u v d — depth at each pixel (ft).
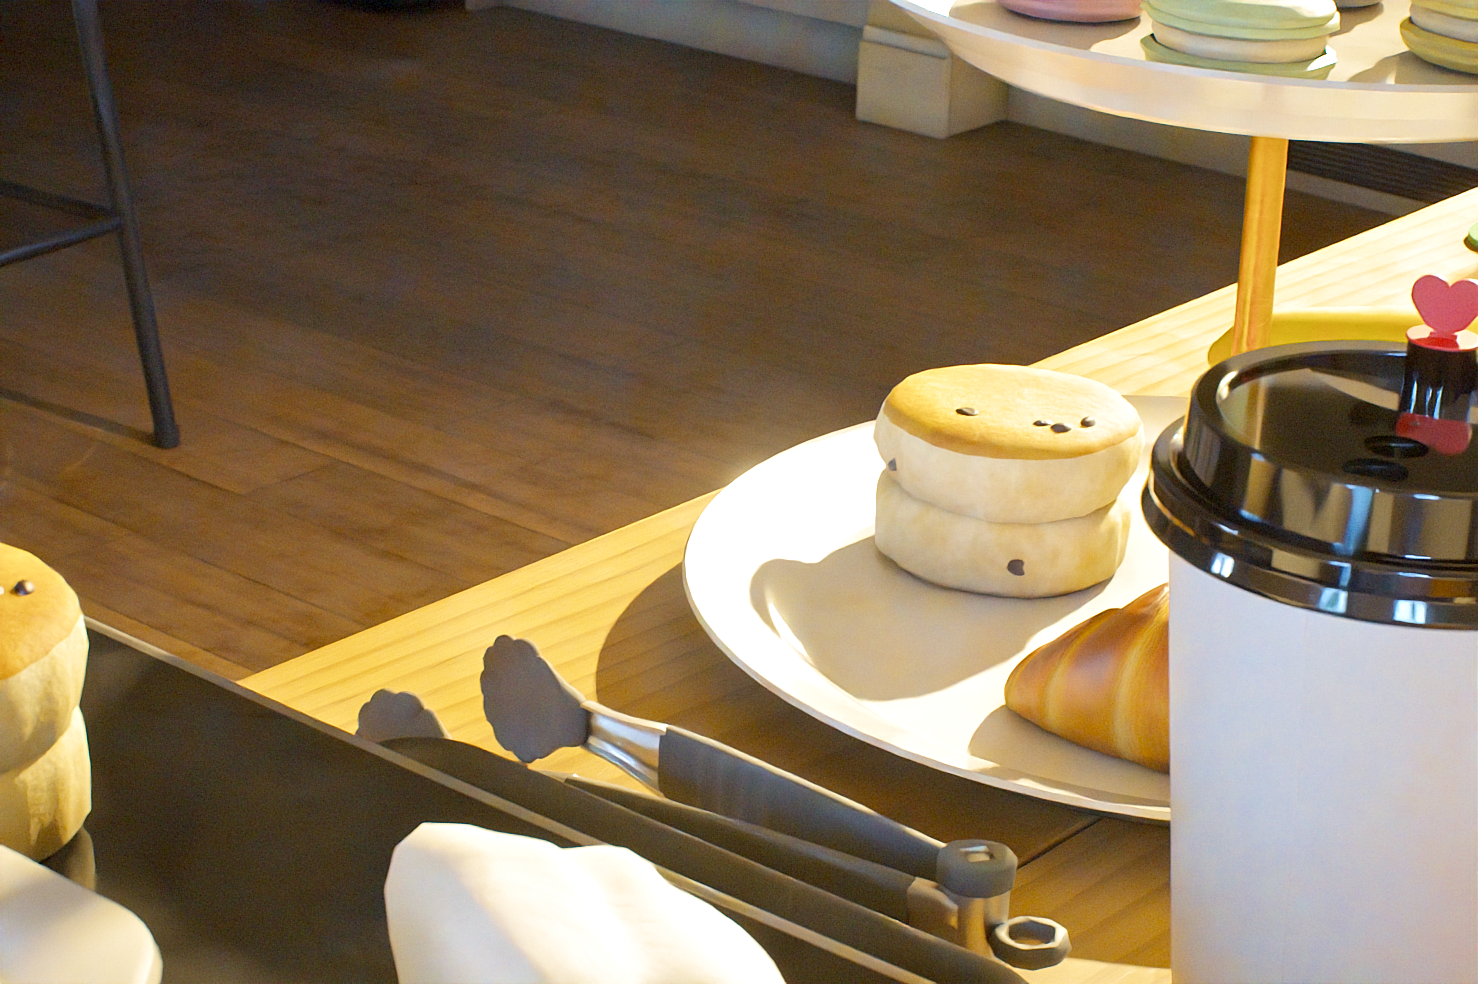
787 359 10.925
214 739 1.936
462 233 12.154
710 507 2.735
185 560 9.114
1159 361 3.320
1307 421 1.828
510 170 12.987
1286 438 1.800
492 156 13.175
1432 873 1.805
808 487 2.825
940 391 2.730
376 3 15.516
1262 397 1.863
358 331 11.044
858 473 2.869
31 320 11.046
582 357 10.869
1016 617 2.646
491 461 9.930
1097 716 2.384
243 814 1.846
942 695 2.499
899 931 1.891
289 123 13.568
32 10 15.433
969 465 2.634
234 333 10.982
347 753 1.926
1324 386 1.886
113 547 9.183
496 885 1.486
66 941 1.373
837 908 1.915
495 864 1.508
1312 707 1.776
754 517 2.749
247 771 1.898
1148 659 2.358
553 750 2.375
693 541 2.668
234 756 1.915
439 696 2.505
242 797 1.866
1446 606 1.714
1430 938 1.826
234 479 9.713
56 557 9.098
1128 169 13.354
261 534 9.315
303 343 10.908
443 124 13.623
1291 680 1.776
